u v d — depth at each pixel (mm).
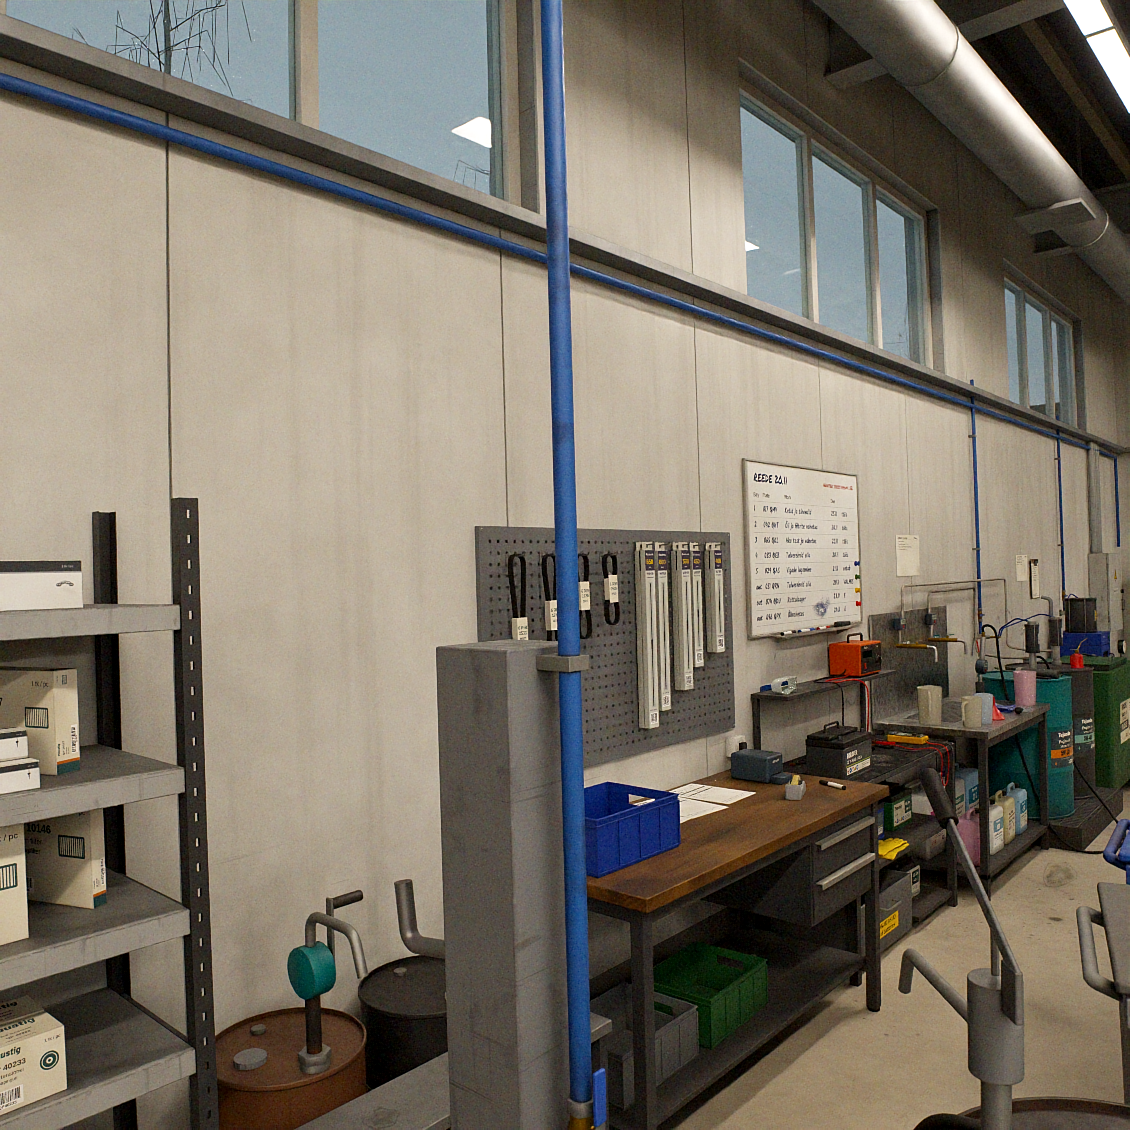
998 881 5072
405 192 2795
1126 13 5441
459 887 1049
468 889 1039
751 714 4219
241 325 2398
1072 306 8920
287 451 2490
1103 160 7523
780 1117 2941
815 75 4912
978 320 6767
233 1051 2155
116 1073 1703
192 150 2306
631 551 3561
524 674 1011
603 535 3439
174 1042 1821
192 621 1821
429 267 2877
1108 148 6835
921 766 5704
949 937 4333
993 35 5673
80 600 1695
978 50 5701
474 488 2993
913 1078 3136
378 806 2677
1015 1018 1160
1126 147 7066
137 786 1732
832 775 3977
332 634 2580
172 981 2209
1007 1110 1214
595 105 3510
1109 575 8911
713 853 2856
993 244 7108
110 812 2109
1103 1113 1474
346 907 2585
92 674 2097
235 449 2377
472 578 2976
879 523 5327
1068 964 3977
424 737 2811
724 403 4123
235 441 2378
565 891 1006
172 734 2232
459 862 1049
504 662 996
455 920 1055
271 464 2453
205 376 2321
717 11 4191
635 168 3686
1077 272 9131
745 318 4281
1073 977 3849
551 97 1009
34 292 2024
